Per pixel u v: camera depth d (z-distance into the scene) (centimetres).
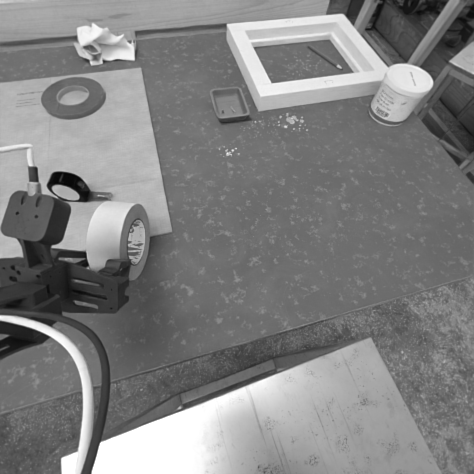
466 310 136.8
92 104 65.4
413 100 62.9
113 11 92.2
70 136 61.9
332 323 130.4
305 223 55.1
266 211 55.9
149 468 34.1
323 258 51.7
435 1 212.4
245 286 48.4
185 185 57.9
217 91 69.9
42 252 26.3
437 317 134.4
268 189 58.6
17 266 26.1
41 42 95.7
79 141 61.4
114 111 66.4
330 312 47.0
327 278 49.9
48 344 42.4
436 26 174.6
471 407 117.0
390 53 241.7
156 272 48.7
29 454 102.3
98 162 58.9
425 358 125.2
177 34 104.8
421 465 35.7
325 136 67.0
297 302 47.5
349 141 66.6
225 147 63.6
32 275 26.2
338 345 49.2
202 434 36.0
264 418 37.2
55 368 41.0
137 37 101.6
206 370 118.4
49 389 39.7
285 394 38.6
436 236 55.3
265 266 50.3
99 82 71.1
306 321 46.1
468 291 141.5
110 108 66.8
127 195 55.4
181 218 54.1
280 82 75.9
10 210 25.1
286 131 67.1
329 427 37.1
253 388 38.8
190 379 116.5
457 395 118.9
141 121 65.3
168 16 97.6
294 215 55.8
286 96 68.0
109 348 42.6
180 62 77.8
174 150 62.3
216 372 118.2
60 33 93.7
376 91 74.6
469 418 115.0
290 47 84.2
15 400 38.9
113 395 112.4
